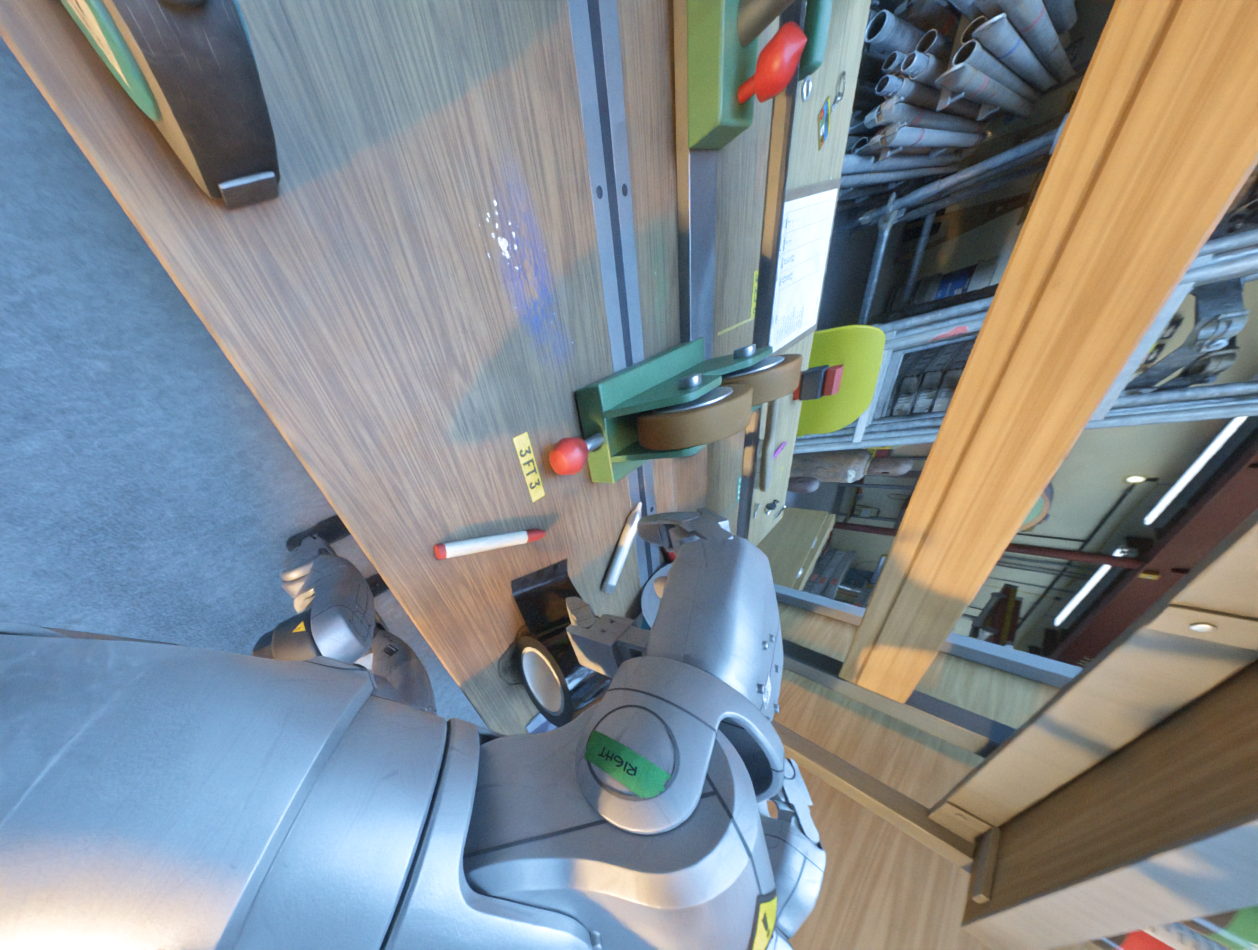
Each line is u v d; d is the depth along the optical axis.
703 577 0.127
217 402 0.712
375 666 0.612
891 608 0.386
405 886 0.068
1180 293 0.917
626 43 0.211
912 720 0.433
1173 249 0.183
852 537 5.496
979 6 0.914
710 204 0.285
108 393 0.621
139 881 0.052
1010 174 1.767
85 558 0.662
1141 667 0.243
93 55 0.106
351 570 0.483
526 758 0.098
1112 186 0.187
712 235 0.298
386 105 0.151
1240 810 0.184
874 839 0.536
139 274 0.603
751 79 0.224
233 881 0.055
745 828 0.066
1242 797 0.186
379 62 0.146
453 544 0.230
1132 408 1.086
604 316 0.264
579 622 0.181
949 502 0.303
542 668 0.319
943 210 3.198
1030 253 0.215
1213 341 0.933
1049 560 3.996
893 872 0.502
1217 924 0.233
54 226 0.540
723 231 0.379
